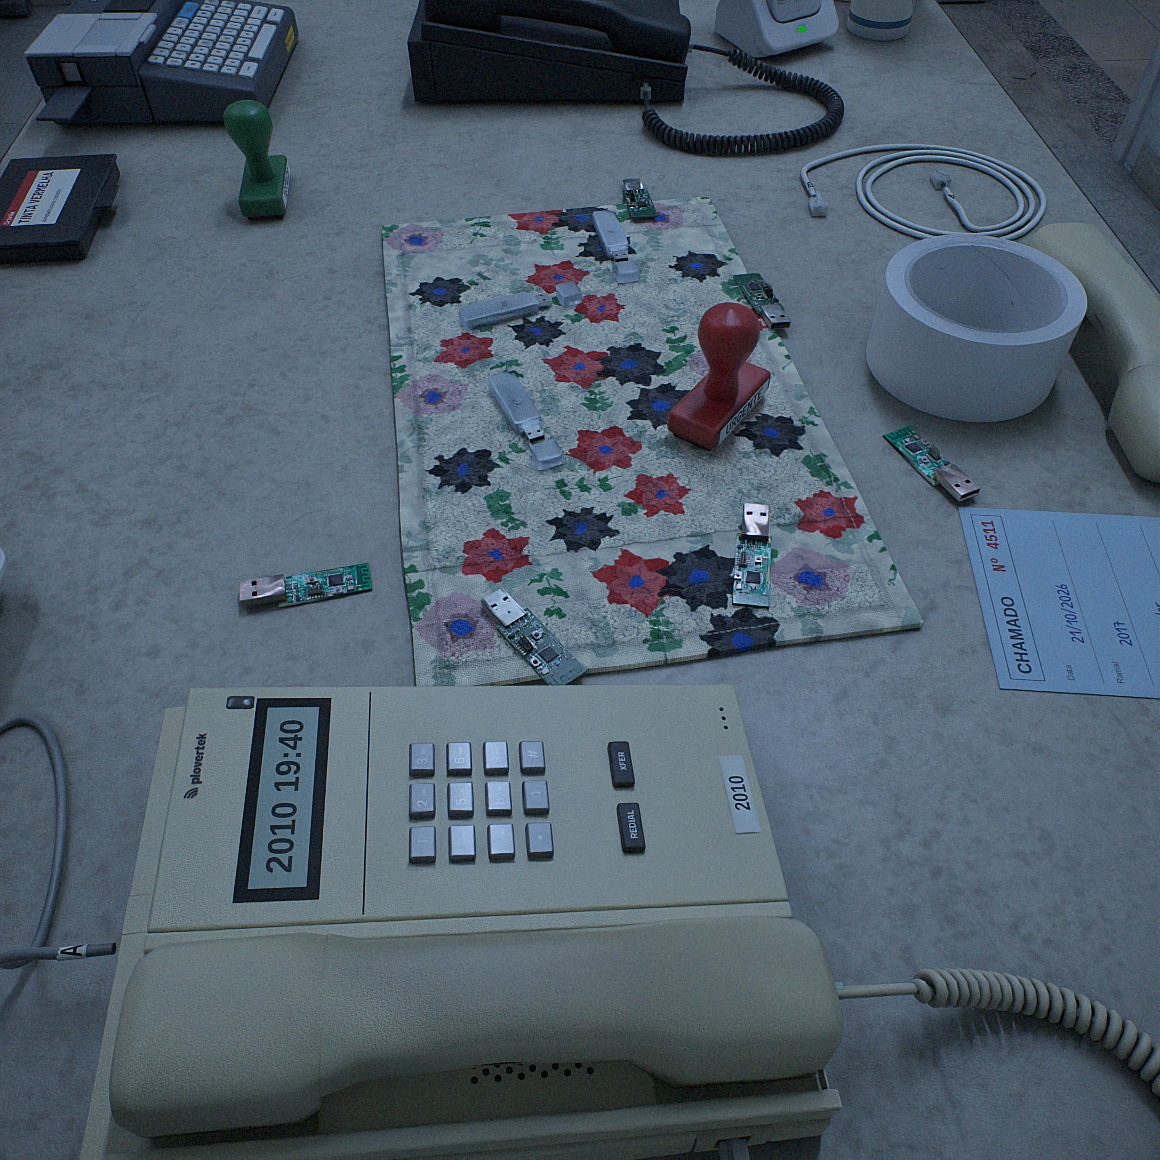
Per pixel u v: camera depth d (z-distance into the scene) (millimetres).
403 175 682
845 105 747
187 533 464
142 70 705
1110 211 2060
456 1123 263
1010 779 378
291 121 736
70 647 421
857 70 787
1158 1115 303
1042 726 393
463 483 478
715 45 820
